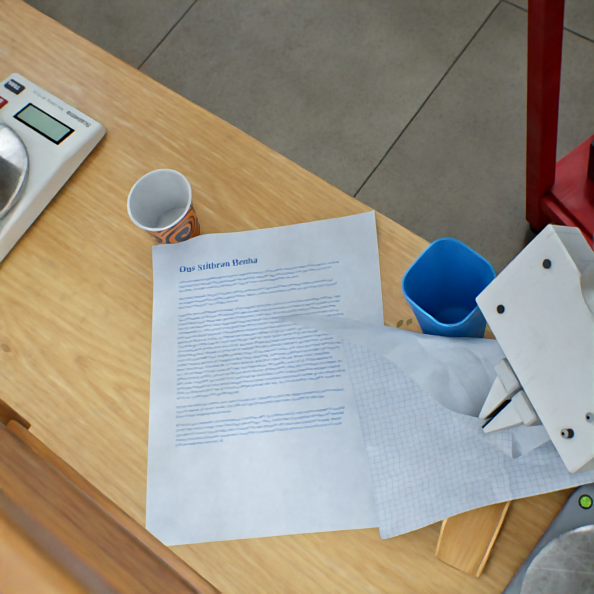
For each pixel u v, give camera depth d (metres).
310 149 2.084
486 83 2.069
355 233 0.948
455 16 2.152
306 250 0.951
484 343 0.788
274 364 0.910
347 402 0.881
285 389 0.898
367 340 0.787
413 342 0.779
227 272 0.957
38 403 0.939
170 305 0.954
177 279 0.965
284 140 2.105
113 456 0.904
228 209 0.986
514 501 0.821
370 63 2.144
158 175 0.950
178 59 2.246
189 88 2.208
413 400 0.870
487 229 1.934
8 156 1.005
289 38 2.212
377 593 0.812
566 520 0.775
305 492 0.856
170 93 1.058
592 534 0.755
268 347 0.918
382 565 0.820
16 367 0.959
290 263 0.949
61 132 1.028
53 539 0.133
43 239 1.013
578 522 0.773
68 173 1.024
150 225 0.976
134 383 0.929
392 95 2.100
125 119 1.055
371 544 0.829
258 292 0.943
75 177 1.037
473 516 0.820
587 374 0.653
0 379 0.957
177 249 0.964
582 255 0.676
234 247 0.967
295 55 2.190
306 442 0.874
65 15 2.364
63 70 1.099
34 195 0.999
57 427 0.926
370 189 2.018
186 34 2.271
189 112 1.043
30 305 0.984
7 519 0.117
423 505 0.815
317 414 0.882
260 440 0.883
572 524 0.773
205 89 2.198
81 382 0.940
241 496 0.866
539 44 1.438
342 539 0.835
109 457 0.904
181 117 1.043
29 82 1.074
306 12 2.232
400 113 2.078
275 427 0.885
